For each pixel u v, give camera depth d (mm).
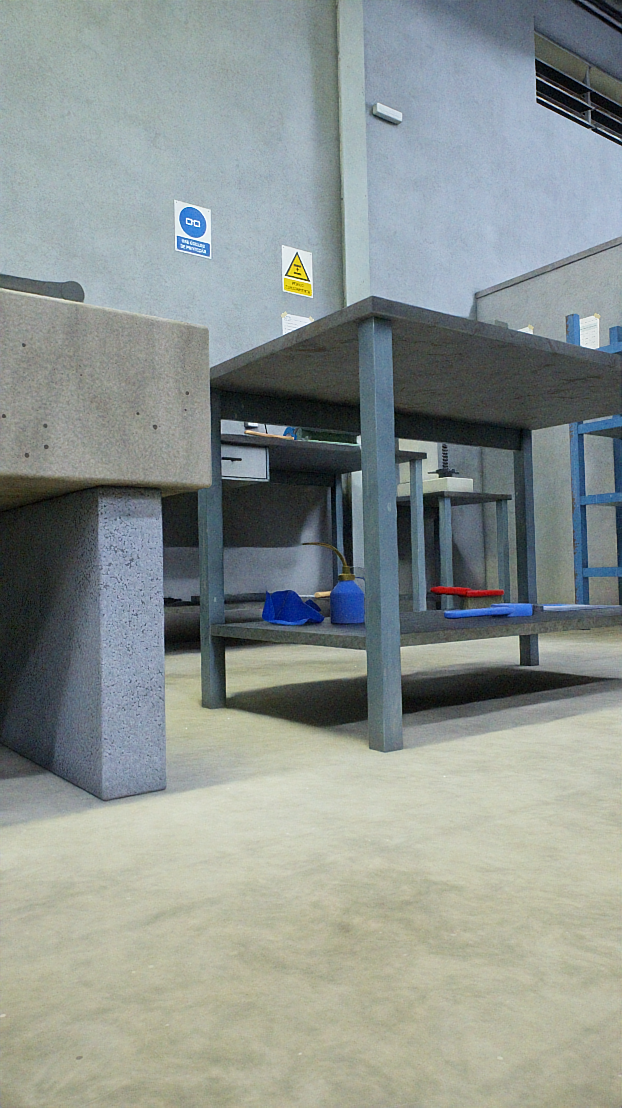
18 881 848
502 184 5410
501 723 1652
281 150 4336
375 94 4759
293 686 2263
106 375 1133
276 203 4303
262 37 4293
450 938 694
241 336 4138
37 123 3555
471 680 2302
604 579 4453
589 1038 542
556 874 833
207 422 1226
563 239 5784
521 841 936
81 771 1205
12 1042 553
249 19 4248
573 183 5883
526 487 2621
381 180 4759
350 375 1860
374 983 621
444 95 5110
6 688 1520
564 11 5904
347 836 968
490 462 5114
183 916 751
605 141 6147
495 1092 488
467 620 1847
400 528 4735
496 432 2563
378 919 735
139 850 935
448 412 2325
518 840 939
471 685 2202
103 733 1142
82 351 1114
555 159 5767
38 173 3549
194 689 2249
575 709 1794
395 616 1433
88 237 3673
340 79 4443
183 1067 520
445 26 5142
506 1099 482
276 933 711
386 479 1433
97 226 3701
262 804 1110
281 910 759
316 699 2021
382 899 779
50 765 1318
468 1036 547
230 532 4052
